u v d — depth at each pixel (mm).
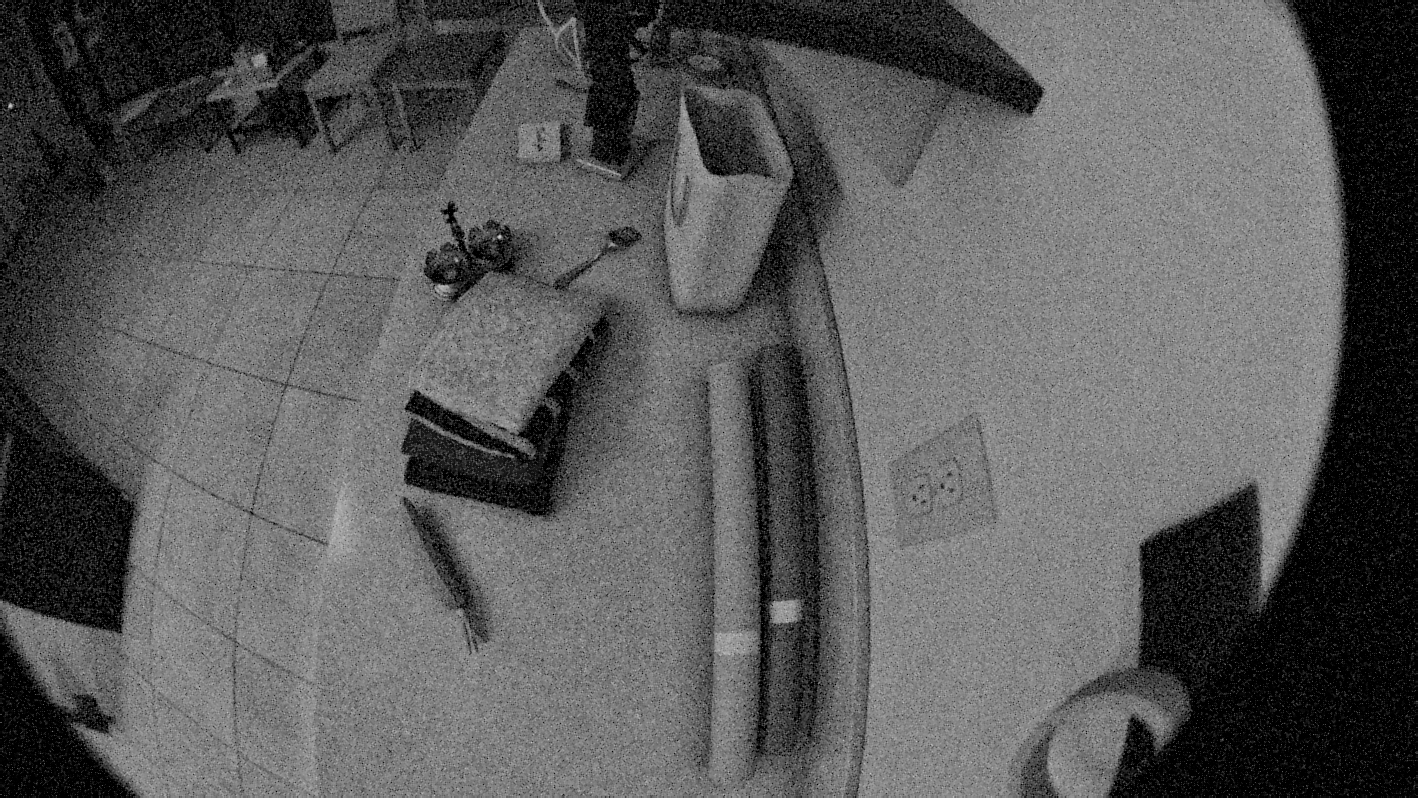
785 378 521
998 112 230
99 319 1398
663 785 251
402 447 463
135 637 536
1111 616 75
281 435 1270
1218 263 66
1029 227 208
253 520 1056
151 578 754
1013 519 181
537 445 444
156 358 1348
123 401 1173
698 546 436
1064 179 174
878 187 416
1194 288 81
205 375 1353
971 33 214
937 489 264
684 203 542
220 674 634
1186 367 82
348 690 284
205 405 1274
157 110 2004
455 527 433
